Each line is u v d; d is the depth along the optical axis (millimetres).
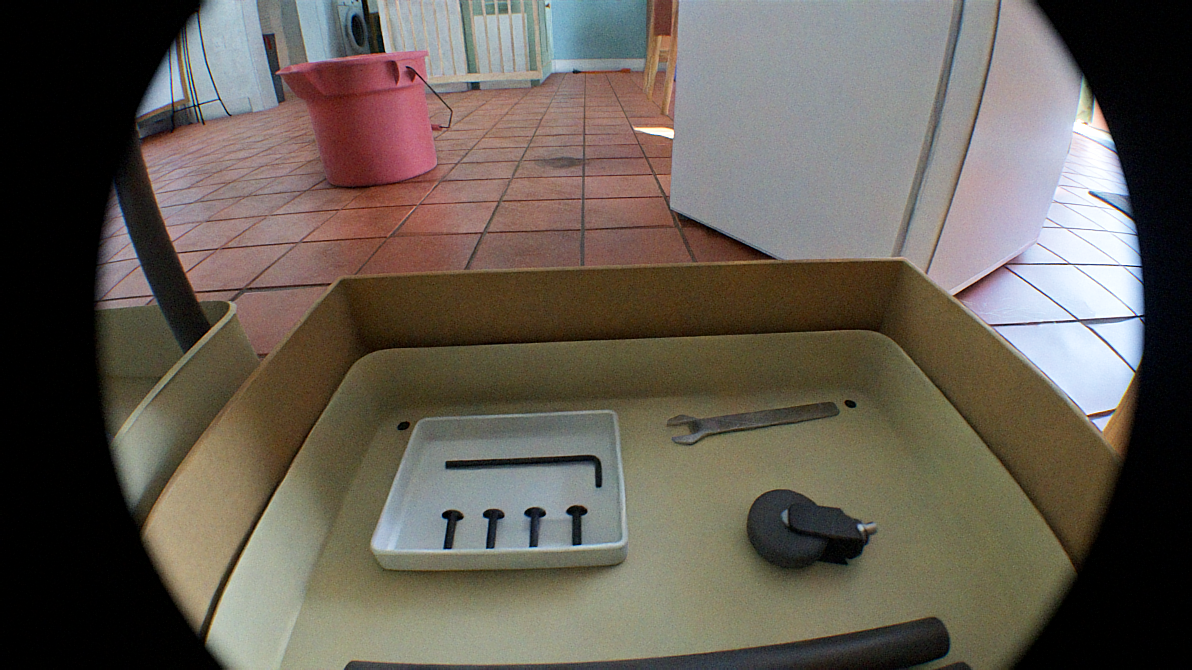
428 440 338
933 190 402
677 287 353
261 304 537
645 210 799
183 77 2327
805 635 224
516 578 254
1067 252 670
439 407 374
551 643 224
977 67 335
